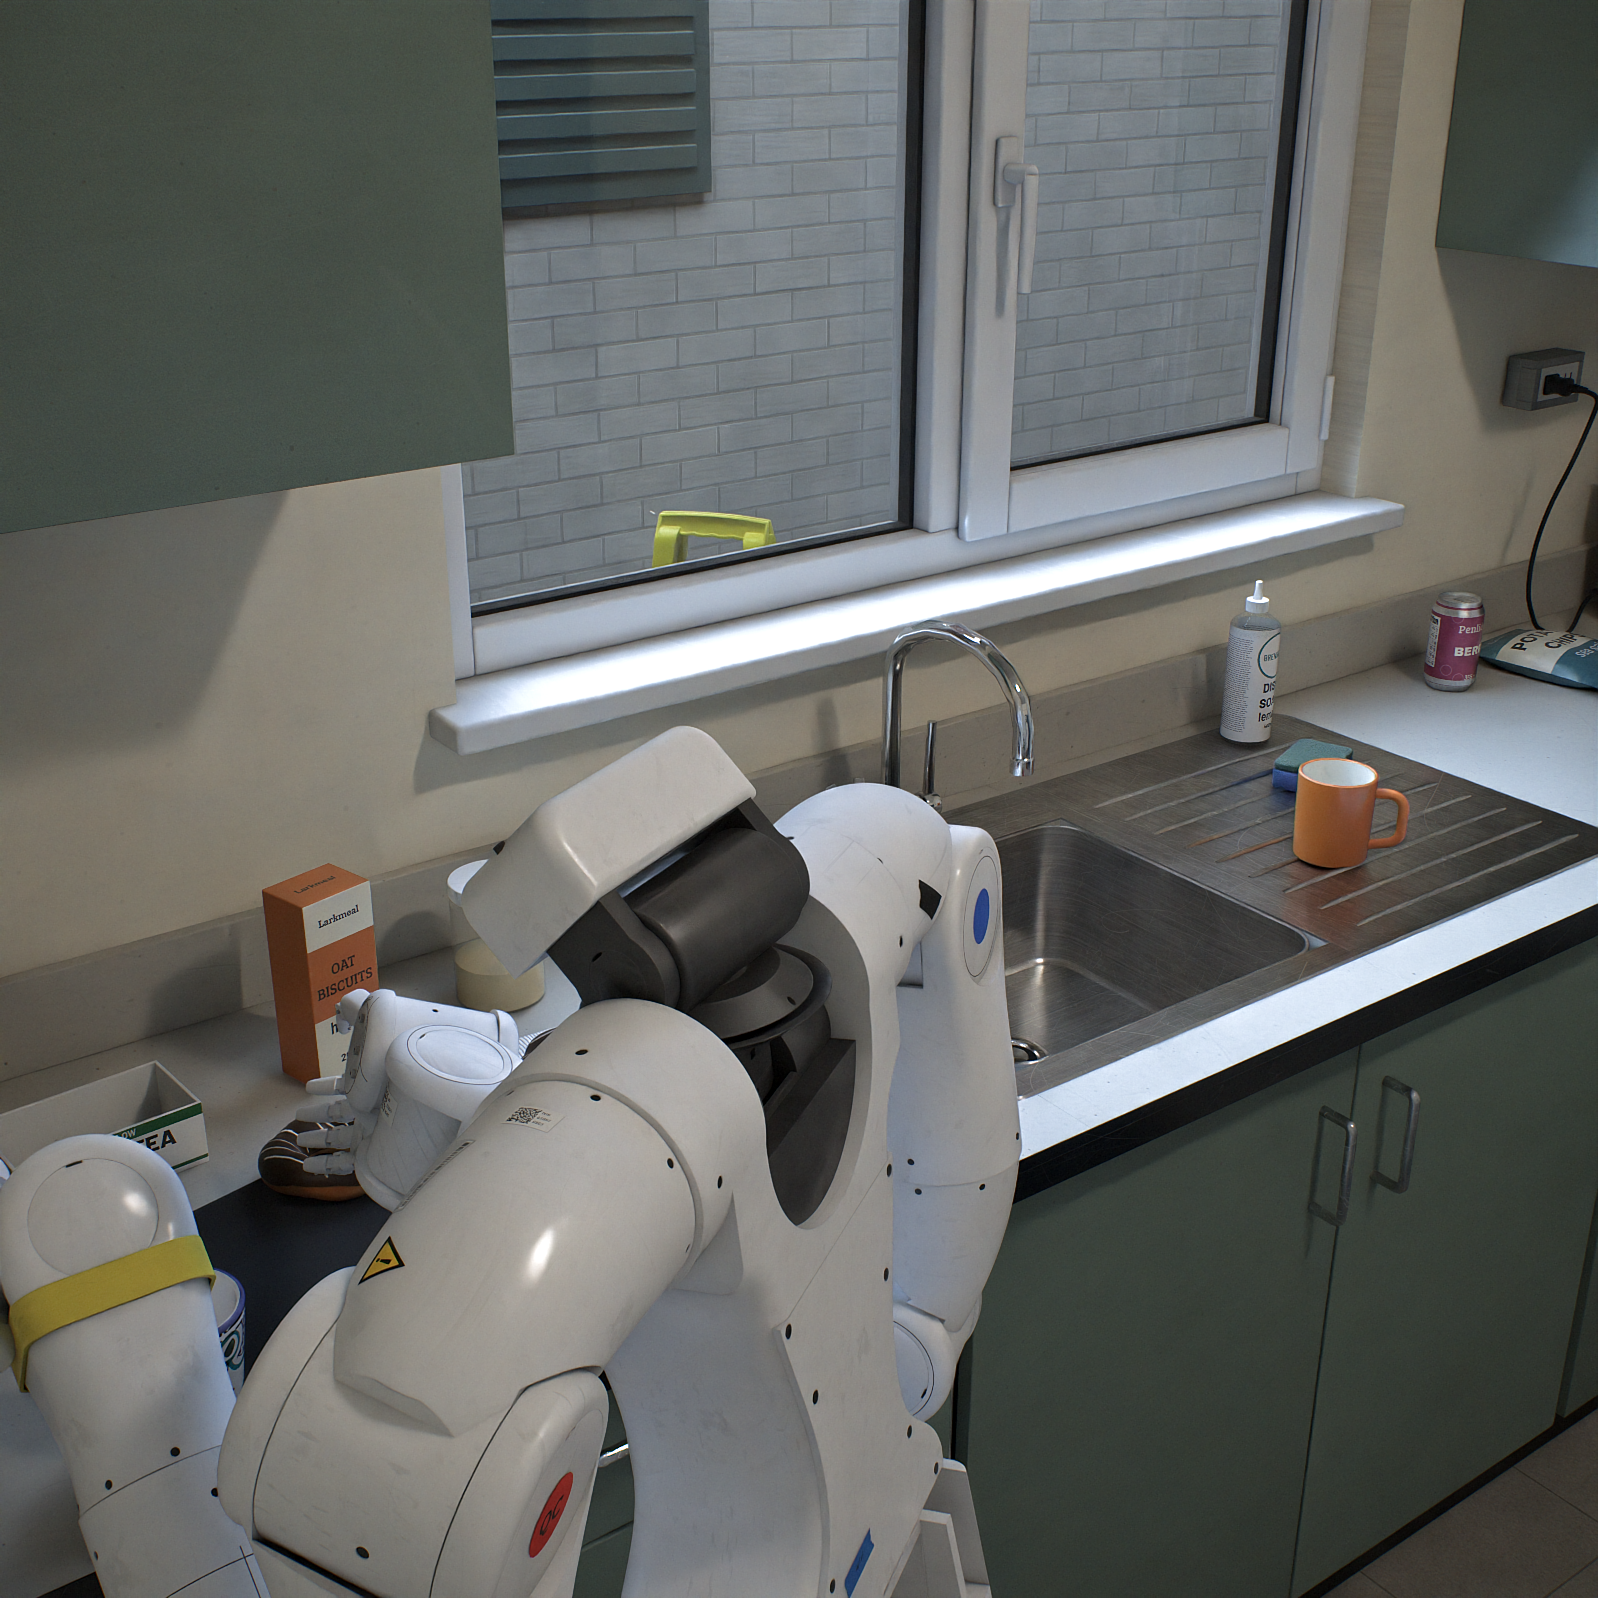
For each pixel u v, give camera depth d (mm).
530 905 799
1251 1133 1843
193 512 1654
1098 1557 1918
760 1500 879
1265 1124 1852
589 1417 670
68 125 1190
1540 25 2320
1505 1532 2452
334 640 1769
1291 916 1980
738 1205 769
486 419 1419
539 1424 641
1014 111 2079
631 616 2019
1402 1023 1860
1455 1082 2038
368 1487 634
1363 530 2506
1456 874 2071
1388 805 2240
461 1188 681
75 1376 838
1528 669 2631
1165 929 2101
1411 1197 2060
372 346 1350
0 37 1153
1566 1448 2590
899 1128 1059
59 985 1697
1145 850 2128
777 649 2009
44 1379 845
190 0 1209
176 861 1745
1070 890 2205
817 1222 855
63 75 1180
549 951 810
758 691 2079
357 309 1335
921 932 981
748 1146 773
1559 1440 2604
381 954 1882
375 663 1800
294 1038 1679
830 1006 906
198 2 1212
